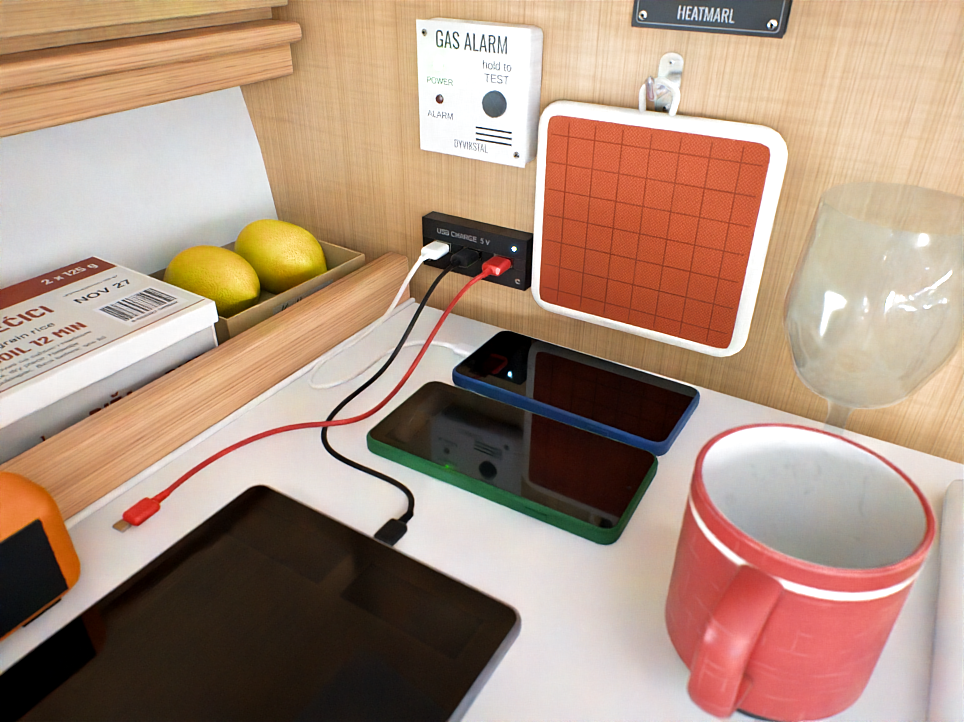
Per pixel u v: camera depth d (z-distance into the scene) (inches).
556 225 19.43
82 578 13.57
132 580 13.13
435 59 19.04
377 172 22.93
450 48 18.67
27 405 14.50
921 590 13.49
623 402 17.94
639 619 12.88
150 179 22.33
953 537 13.77
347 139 22.97
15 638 12.43
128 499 15.40
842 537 12.02
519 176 20.34
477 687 11.43
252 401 18.26
